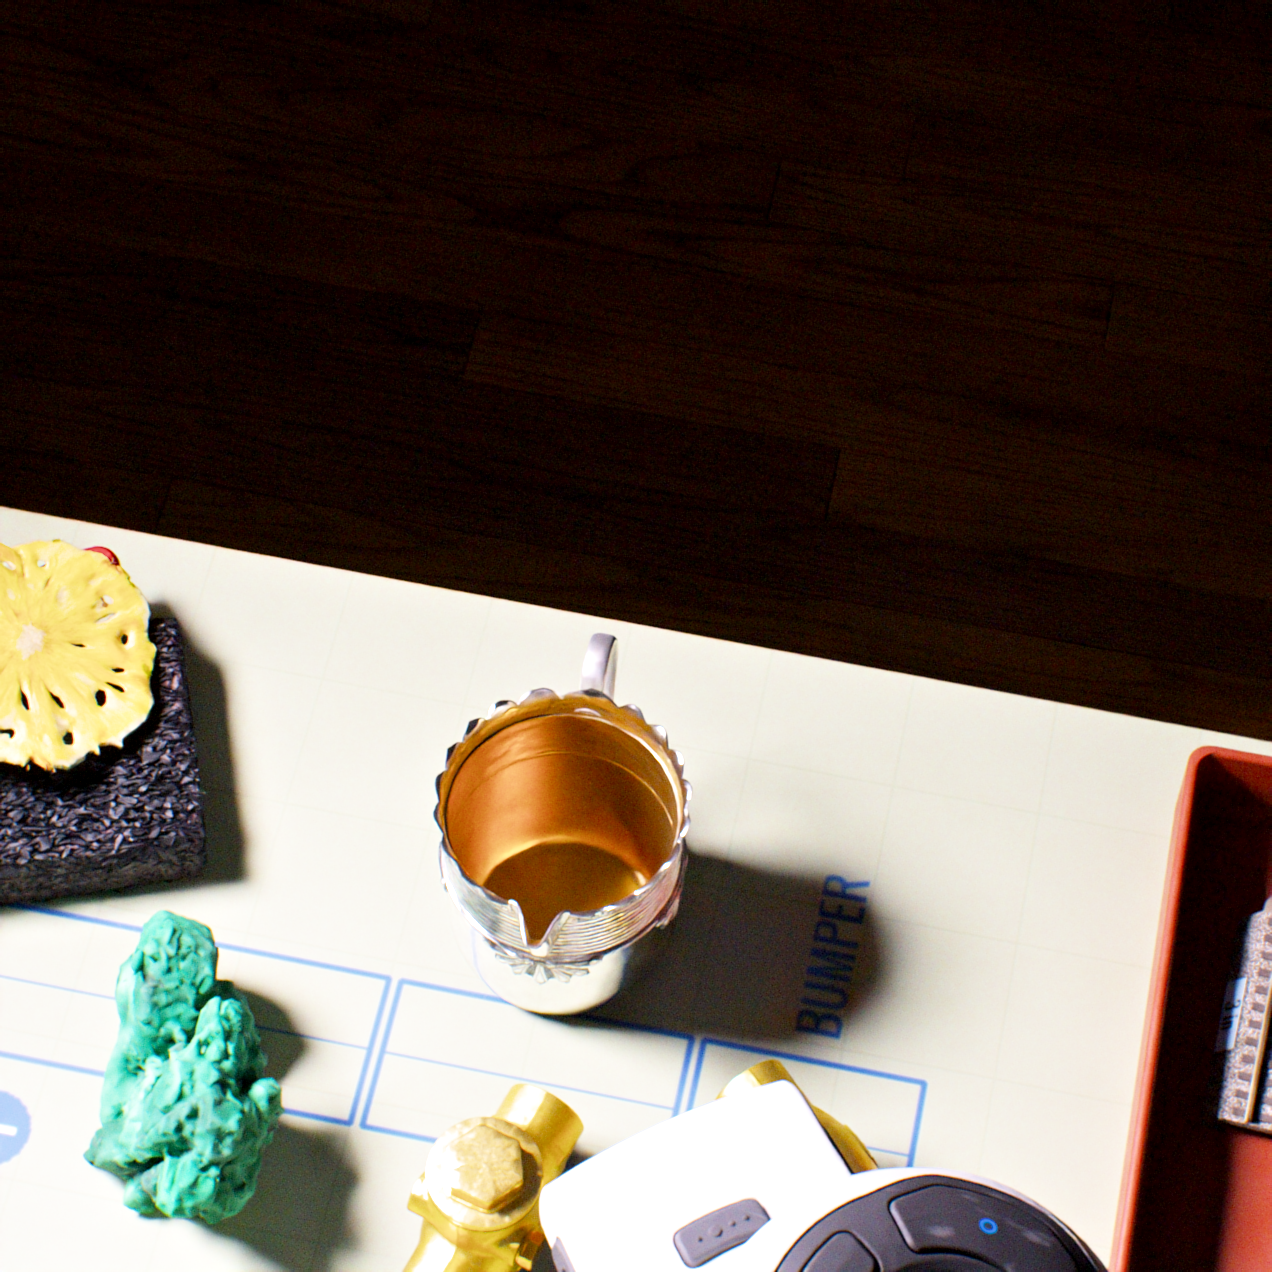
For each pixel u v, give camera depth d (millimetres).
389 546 2313
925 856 1224
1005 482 2347
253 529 2318
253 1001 1191
